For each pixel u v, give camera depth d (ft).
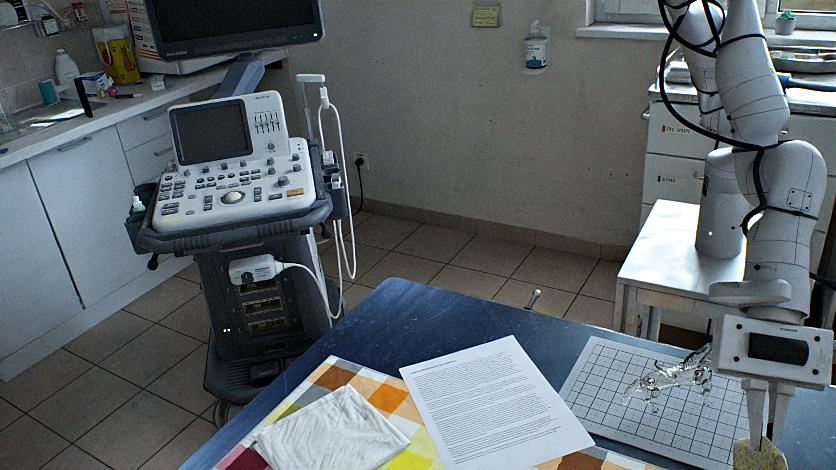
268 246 6.469
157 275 9.526
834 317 6.781
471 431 3.126
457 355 3.648
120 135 8.555
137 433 6.827
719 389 3.195
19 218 7.578
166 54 6.490
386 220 10.741
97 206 8.448
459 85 9.001
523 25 8.097
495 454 2.984
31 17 8.478
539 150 8.808
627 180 8.323
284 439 3.177
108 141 8.415
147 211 5.847
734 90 2.508
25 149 7.061
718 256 4.084
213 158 6.258
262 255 6.446
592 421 3.099
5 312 7.631
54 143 7.341
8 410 7.328
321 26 6.567
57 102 8.758
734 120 2.537
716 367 2.333
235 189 5.889
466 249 9.646
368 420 3.236
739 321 2.329
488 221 9.813
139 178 8.940
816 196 2.344
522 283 8.698
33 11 8.493
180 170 6.239
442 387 3.426
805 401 3.067
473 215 9.937
